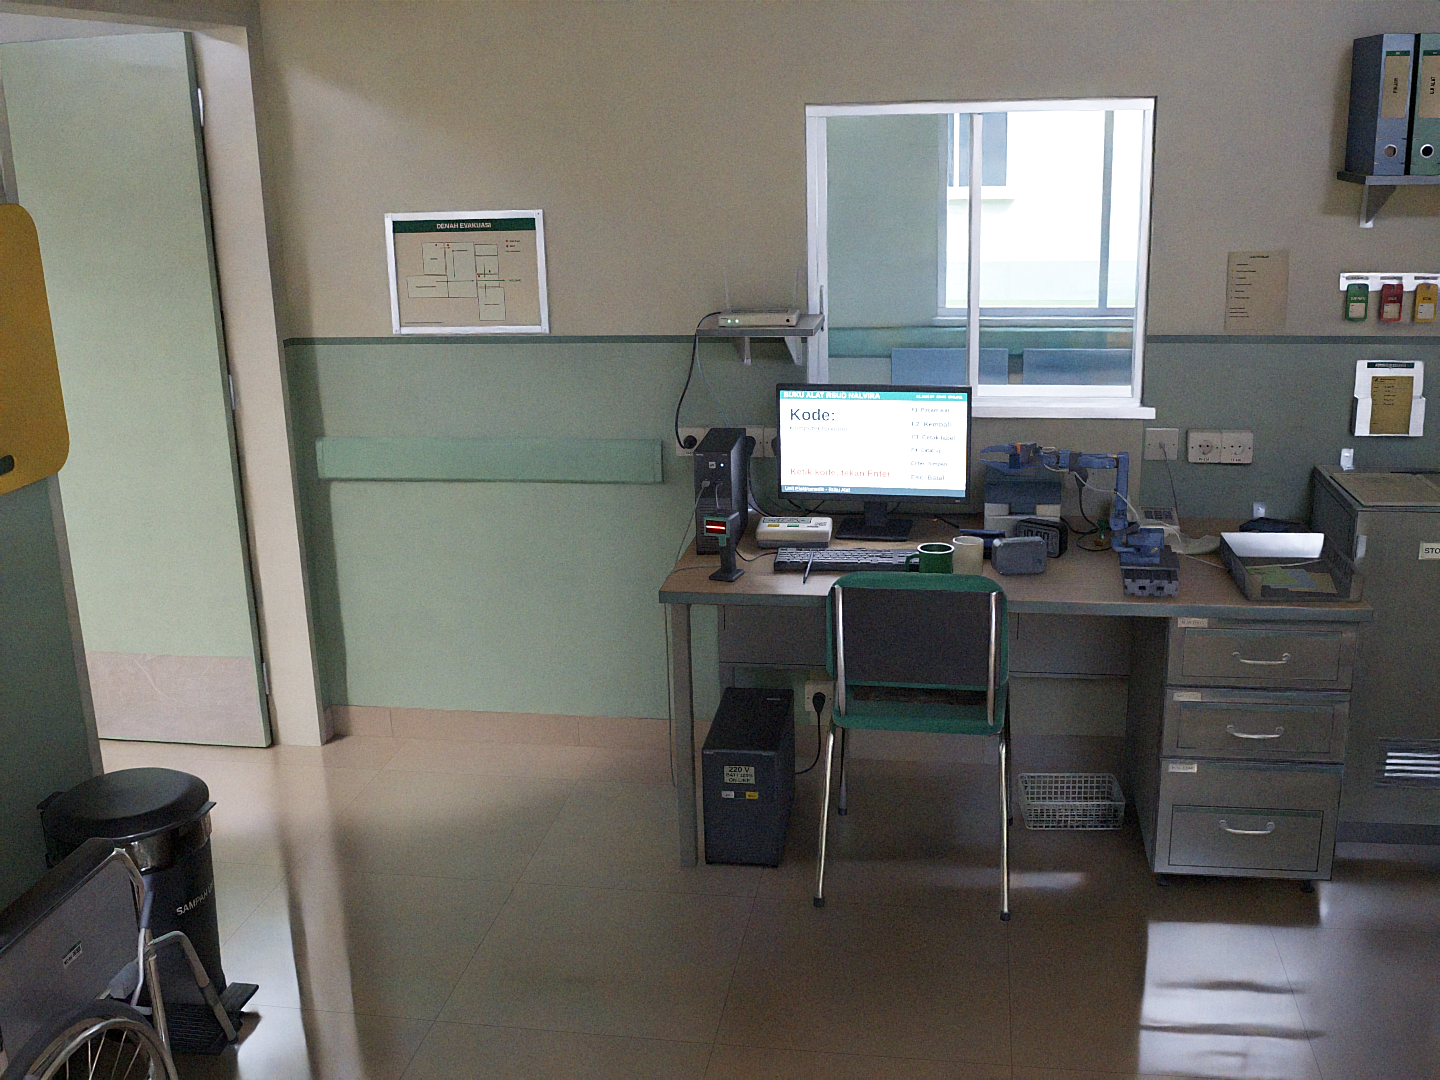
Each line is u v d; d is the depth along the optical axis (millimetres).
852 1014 3088
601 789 4175
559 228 4042
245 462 4288
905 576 3273
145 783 3059
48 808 3005
